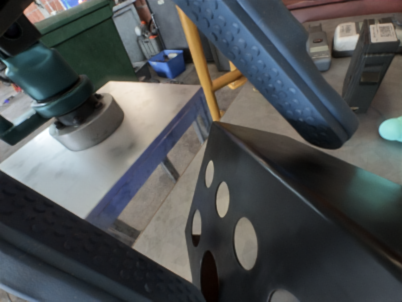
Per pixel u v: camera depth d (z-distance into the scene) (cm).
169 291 5.7
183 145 157.1
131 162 30.0
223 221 6.1
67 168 33.9
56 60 29.7
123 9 260.2
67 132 33.6
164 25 242.4
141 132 34.9
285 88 5.6
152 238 17.6
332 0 41.7
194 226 17.3
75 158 35.4
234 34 5.2
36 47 28.2
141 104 42.5
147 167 33.1
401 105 19.8
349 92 18.9
